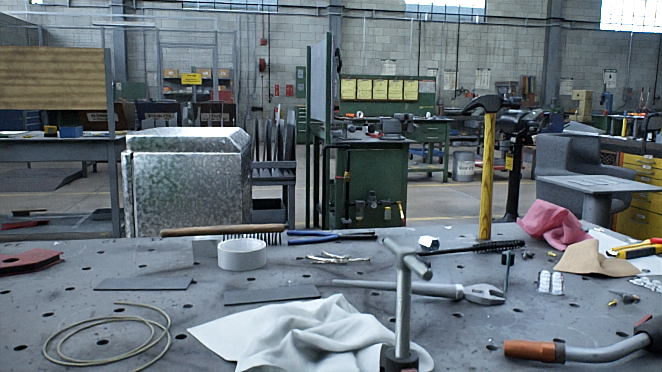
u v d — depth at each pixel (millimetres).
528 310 752
